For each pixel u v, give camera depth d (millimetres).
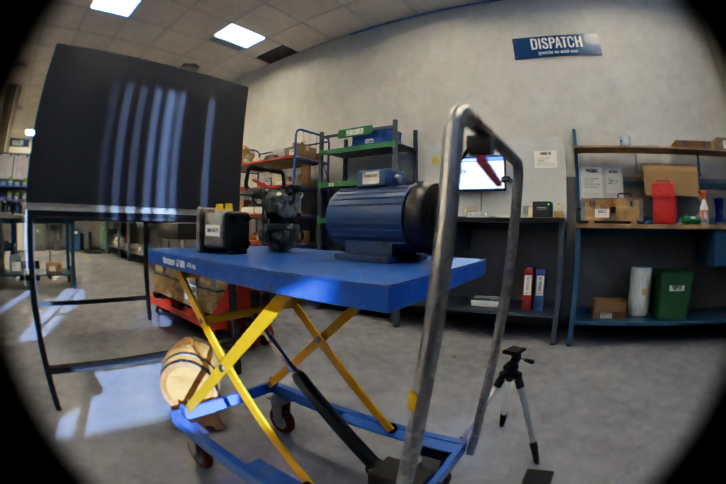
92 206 1173
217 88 1682
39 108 885
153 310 2961
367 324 3095
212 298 2309
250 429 1251
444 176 455
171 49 3928
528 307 2556
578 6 2571
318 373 1952
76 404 1018
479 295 3202
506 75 3053
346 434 825
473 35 3217
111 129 1217
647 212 2350
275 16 3528
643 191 2371
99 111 1153
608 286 2542
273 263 737
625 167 2464
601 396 1370
